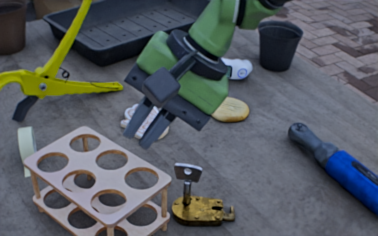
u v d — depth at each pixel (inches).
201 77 17.56
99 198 24.29
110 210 22.37
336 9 139.76
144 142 19.54
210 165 26.93
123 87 32.82
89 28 40.20
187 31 38.58
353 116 32.22
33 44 37.53
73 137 22.54
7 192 24.12
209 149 28.05
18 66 34.52
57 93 29.21
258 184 26.00
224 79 18.74
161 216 22.30
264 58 35.72
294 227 23.72
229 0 15.81
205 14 16.78
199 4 43.05
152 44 16.97
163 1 45.32
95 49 32.92
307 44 116.26
